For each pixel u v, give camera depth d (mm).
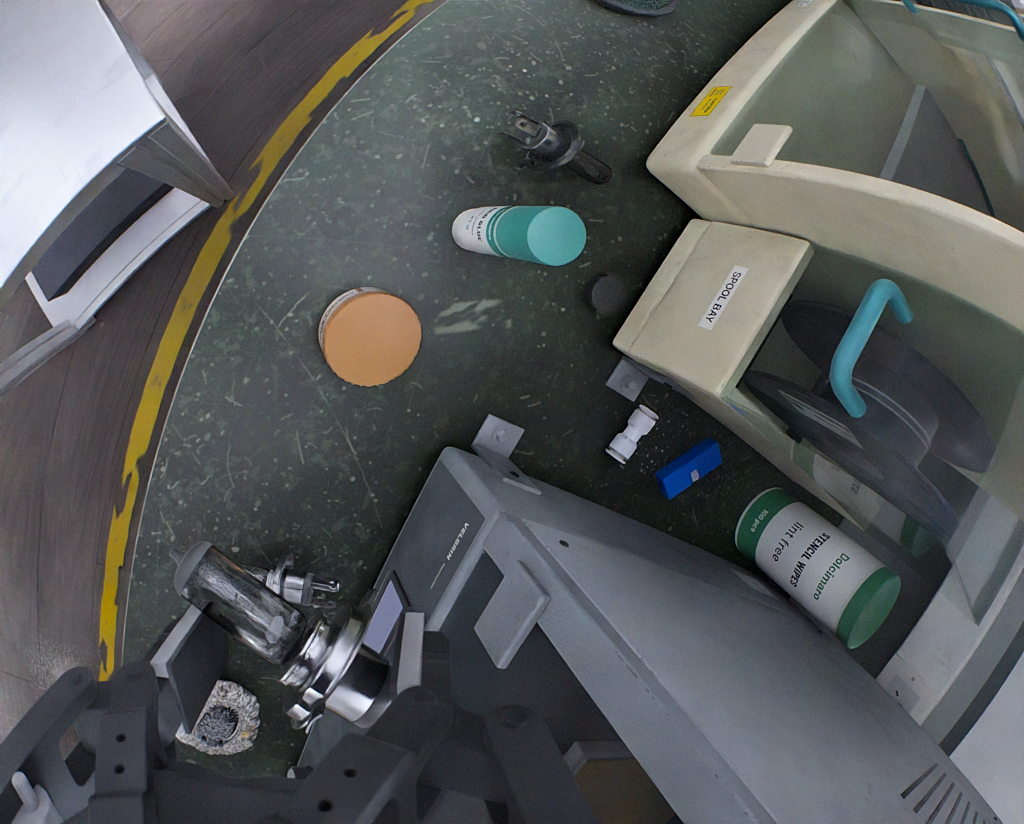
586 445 415
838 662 434
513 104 234
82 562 922
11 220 102
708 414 450
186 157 255
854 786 209
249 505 322
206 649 134
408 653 132
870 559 447
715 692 221
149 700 95
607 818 426
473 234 251
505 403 366
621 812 432
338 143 212
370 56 589
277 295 256
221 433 287
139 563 300
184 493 294
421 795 113
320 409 310
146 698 96
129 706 92
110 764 70
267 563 351
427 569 327
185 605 335
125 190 412
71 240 402
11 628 856
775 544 510
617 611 243
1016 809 389
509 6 172
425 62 193
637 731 190
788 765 194
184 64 369
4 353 549
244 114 568
